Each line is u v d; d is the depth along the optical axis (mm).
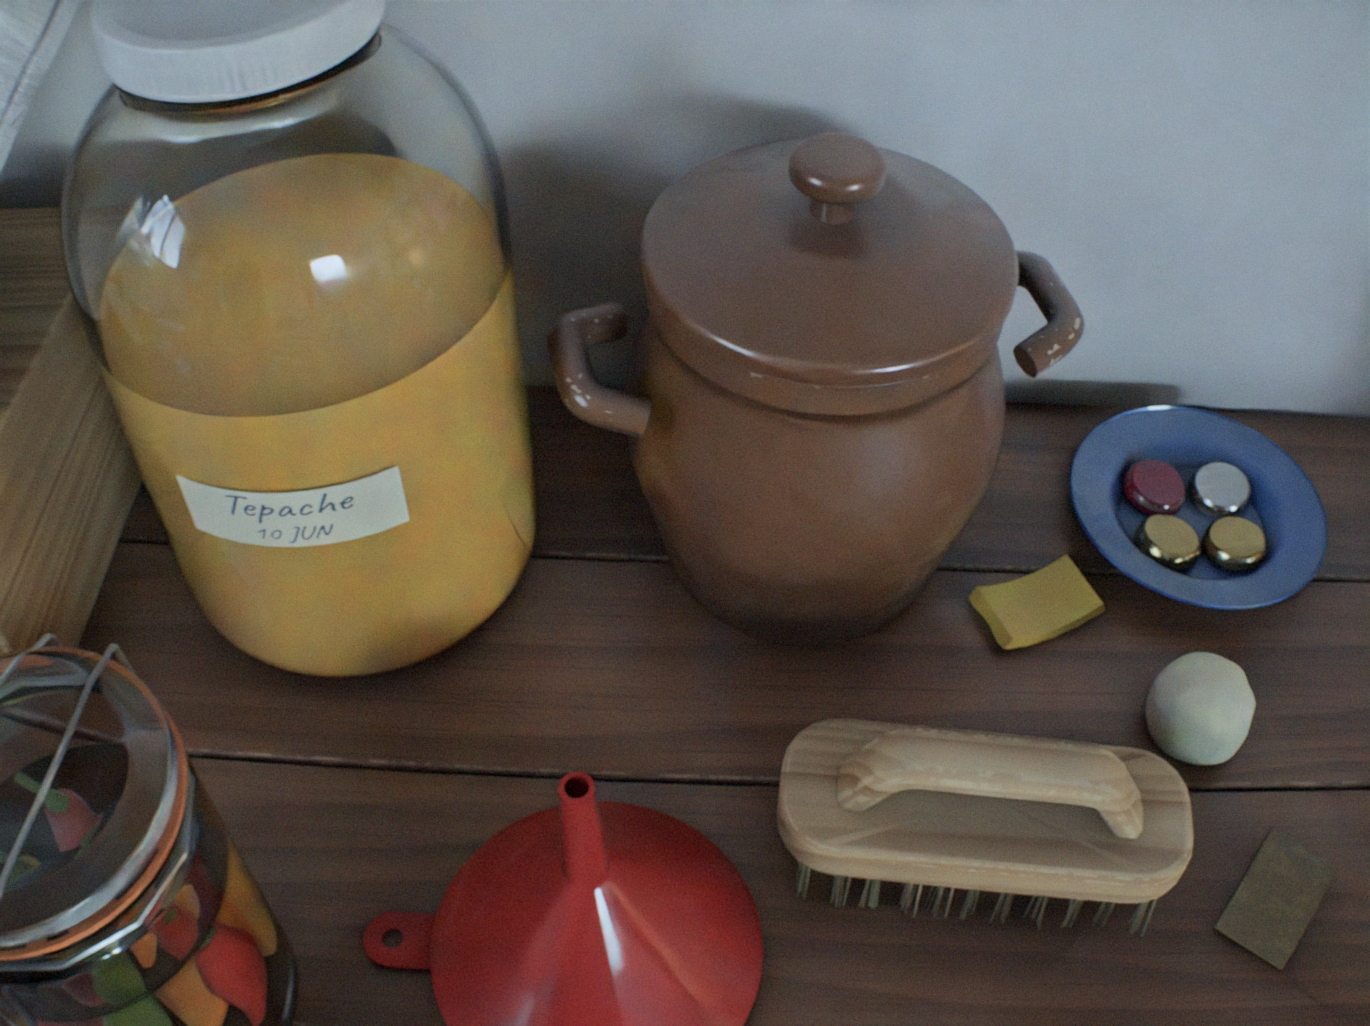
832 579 512
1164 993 468
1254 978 470
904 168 505
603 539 610
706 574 543
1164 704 520
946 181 506
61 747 343
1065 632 576
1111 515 602
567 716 548
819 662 566
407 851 506
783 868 504
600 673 562
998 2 514
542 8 525
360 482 462
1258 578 577
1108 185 577
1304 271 604
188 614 579
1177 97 540
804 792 471
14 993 335
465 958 454
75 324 528
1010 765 446
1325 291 612
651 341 505
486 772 532
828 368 441
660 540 610
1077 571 582
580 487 631
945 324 452
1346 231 585
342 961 476
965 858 453
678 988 440
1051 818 463
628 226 606
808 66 541
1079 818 463
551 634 575
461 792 524
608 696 554
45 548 532
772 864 505
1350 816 514
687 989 442
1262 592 570
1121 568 576
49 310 516
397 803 520
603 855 415
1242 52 522
